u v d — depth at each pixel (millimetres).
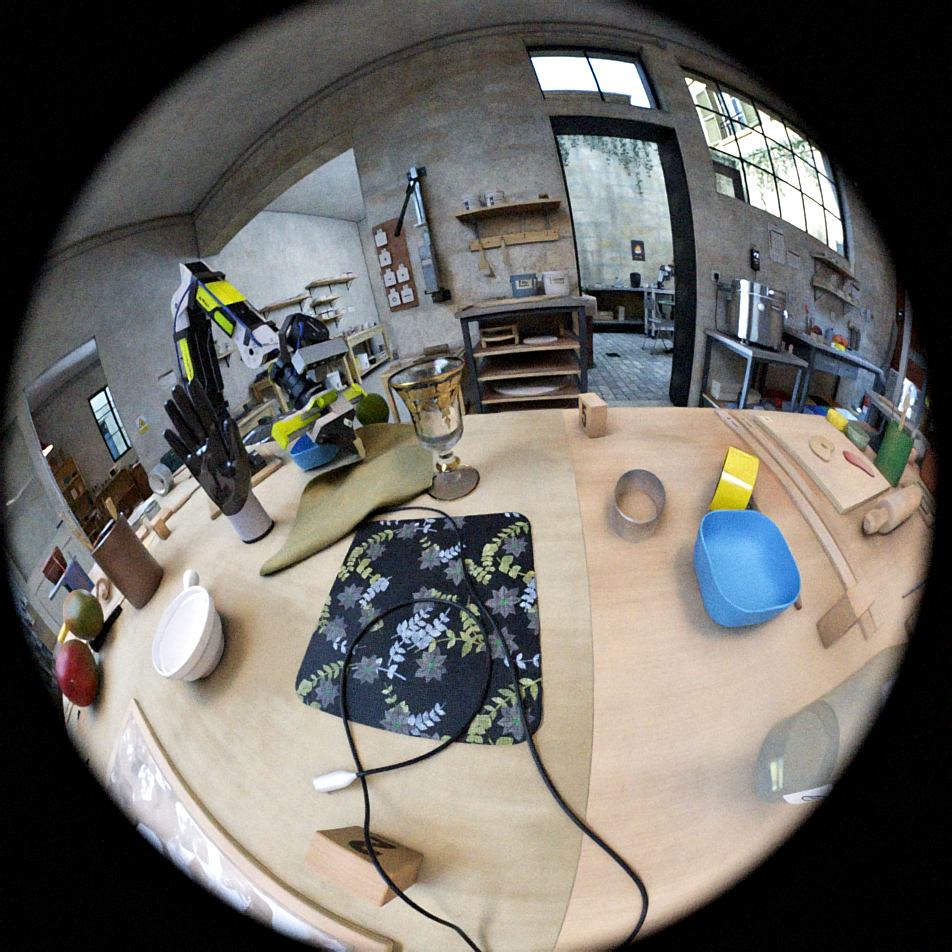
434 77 723
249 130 734
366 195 1375
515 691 155
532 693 153
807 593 111
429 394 265
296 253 3170
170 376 1673
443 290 1660
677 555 209
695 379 1656
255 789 84
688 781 68
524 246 1477
